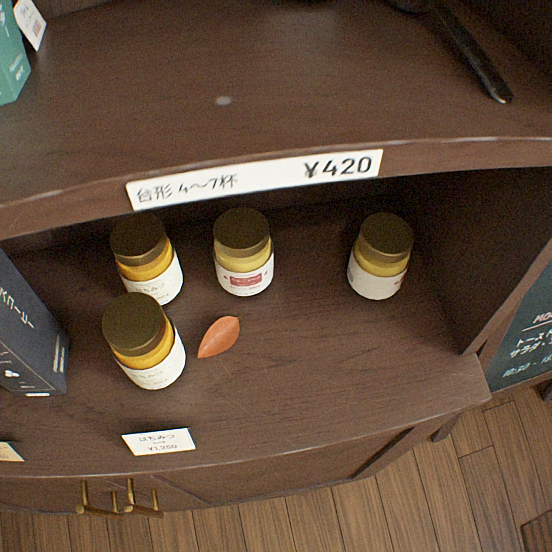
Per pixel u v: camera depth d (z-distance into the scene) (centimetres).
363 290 47.2
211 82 20.6
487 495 97.2
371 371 43.7
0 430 38.3
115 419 40.3
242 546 92.0
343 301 48.3
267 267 45.9
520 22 24.3
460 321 43.6
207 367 43.8
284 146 17.7
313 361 44.4
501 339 76.8
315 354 44.8
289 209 55.8
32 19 25.1
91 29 26.0
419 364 44.1
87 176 16.8
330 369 43.9
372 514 96.6
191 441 38.0
